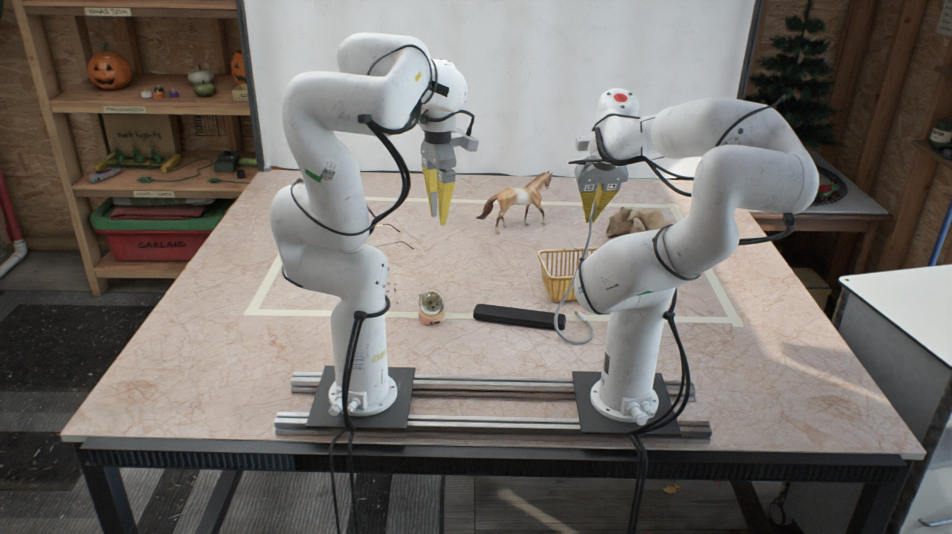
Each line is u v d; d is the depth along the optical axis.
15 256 3.573
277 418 1.310
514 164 2.432
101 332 3.090
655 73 2.294
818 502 2.056
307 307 1.694
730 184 0.942
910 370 1.681
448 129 1.480
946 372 1.581
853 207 2.905
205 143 3.563
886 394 1.762
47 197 3.678
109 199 3.380
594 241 2.034
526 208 2.086
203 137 3.548
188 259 3.339
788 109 2.979
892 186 3.119
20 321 3.146
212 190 3.108
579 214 2.190
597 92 2.322
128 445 1.286
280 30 2.235
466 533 2.218
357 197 1.107
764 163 0.956
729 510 2.323
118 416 1.347
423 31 2.241
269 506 2.283
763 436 1.347
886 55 3.171
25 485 2.328
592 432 1.292
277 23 2.225
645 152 1.294
